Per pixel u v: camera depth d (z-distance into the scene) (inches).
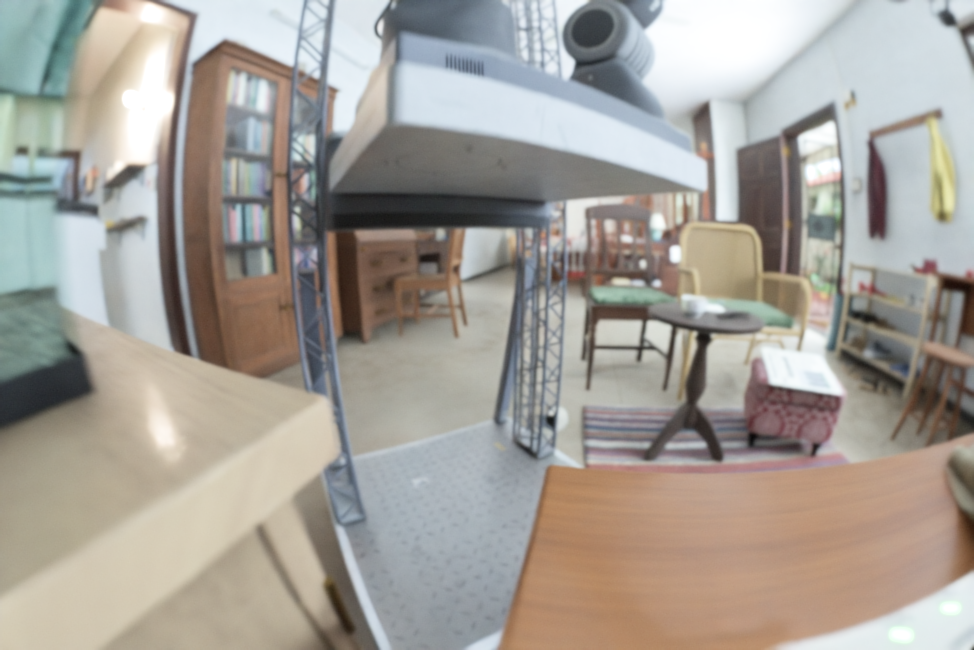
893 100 35.38
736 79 110.75
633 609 3.44
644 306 59.00
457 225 23.62
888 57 30.38
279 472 3.20
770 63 87.74
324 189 19.58
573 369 75.75
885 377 47.49
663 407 54.78
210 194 51.34
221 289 56.17
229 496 2.52
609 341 95.47
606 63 14.25
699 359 38.71
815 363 37.16
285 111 65.38
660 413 52.83
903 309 44.95
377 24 11.24
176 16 40.25
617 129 11.59
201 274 55.82
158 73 50.76
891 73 31.98
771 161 109.78
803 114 82.89
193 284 57.50
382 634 14.26
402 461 32.98
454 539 22.81
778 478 5.37
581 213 339.52
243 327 62.03
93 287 25.03
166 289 55.97
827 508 3.95
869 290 53.13
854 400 43.00
